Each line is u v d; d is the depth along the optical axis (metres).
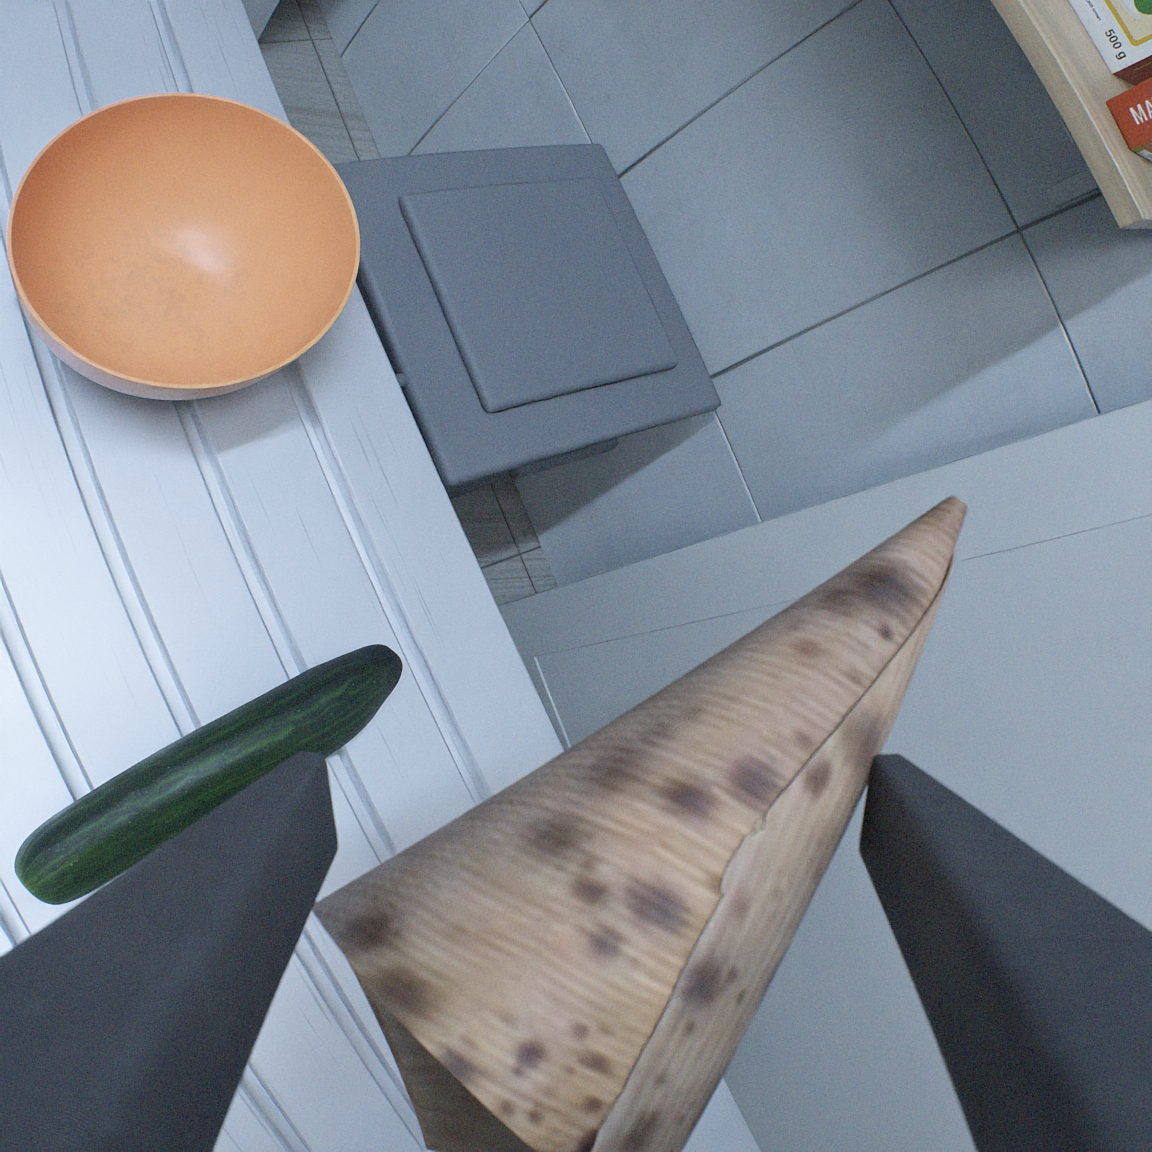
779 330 0.916
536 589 1.339
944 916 0.090
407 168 0.811
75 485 0.390
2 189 0.396
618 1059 0.099
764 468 0.995
